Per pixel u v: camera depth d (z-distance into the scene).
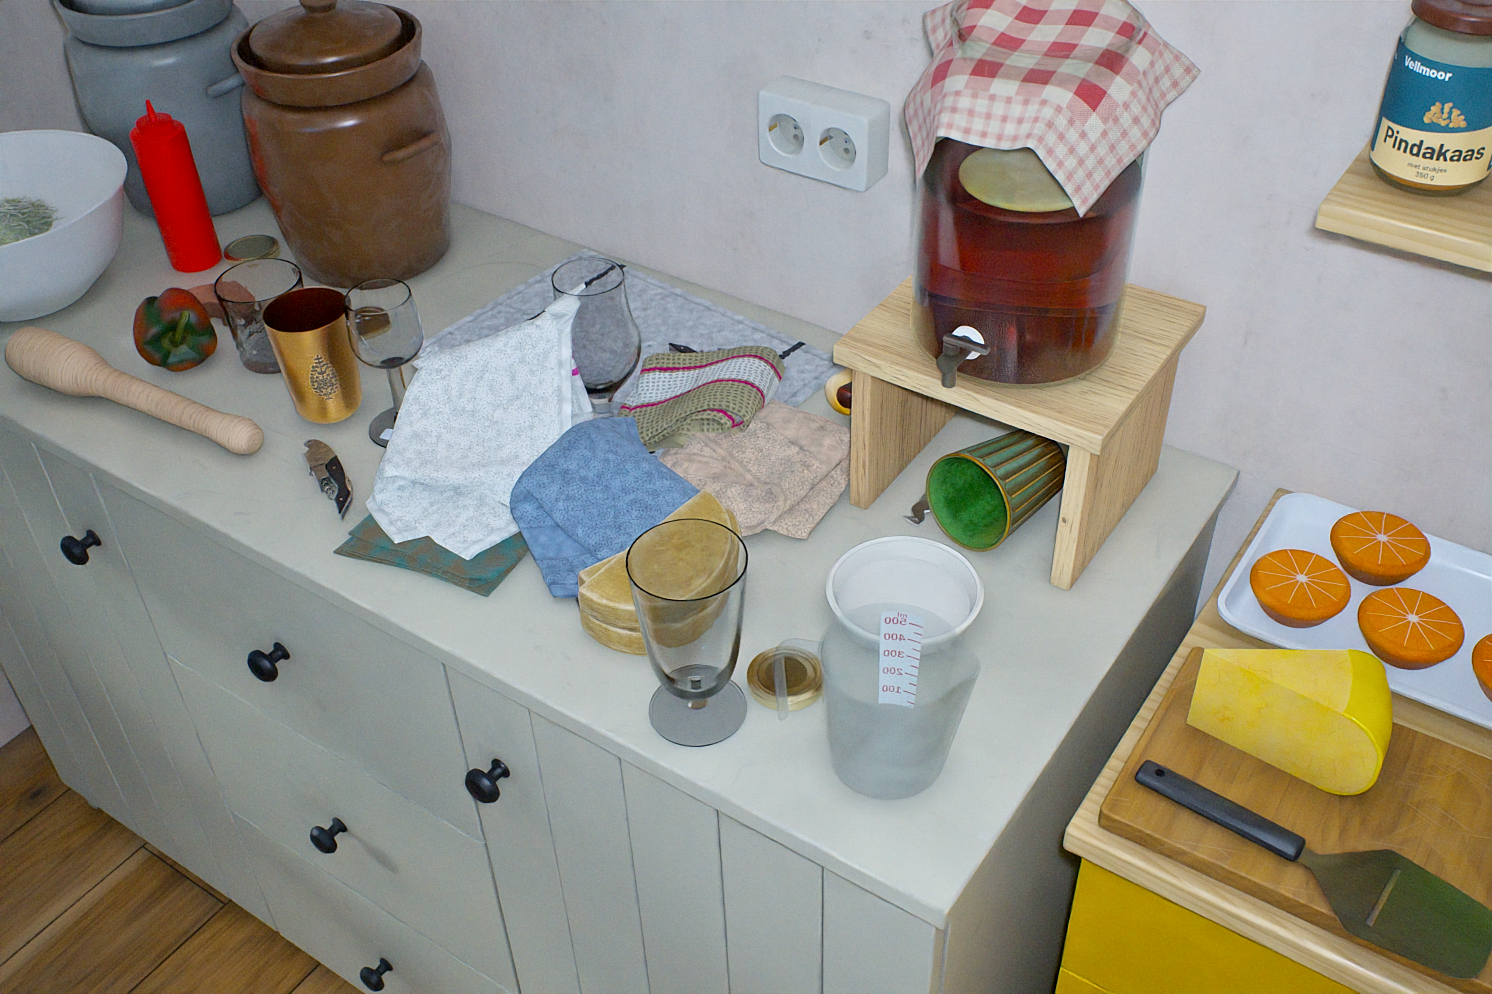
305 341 1.305
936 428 1.336
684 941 1.224
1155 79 0.999
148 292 1.579
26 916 2.012
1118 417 1.077
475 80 1.591
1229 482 1.280
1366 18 1.030
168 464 1.345
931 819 1.010
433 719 1.265
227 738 1.593
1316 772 0.993
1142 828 0.978
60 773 2.076
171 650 1.541
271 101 1.438
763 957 1.158
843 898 1.038
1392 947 0.899
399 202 1.503
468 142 1.654
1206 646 1.129
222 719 1.569
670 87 1.436
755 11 1.327
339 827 1.532
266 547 1.251
